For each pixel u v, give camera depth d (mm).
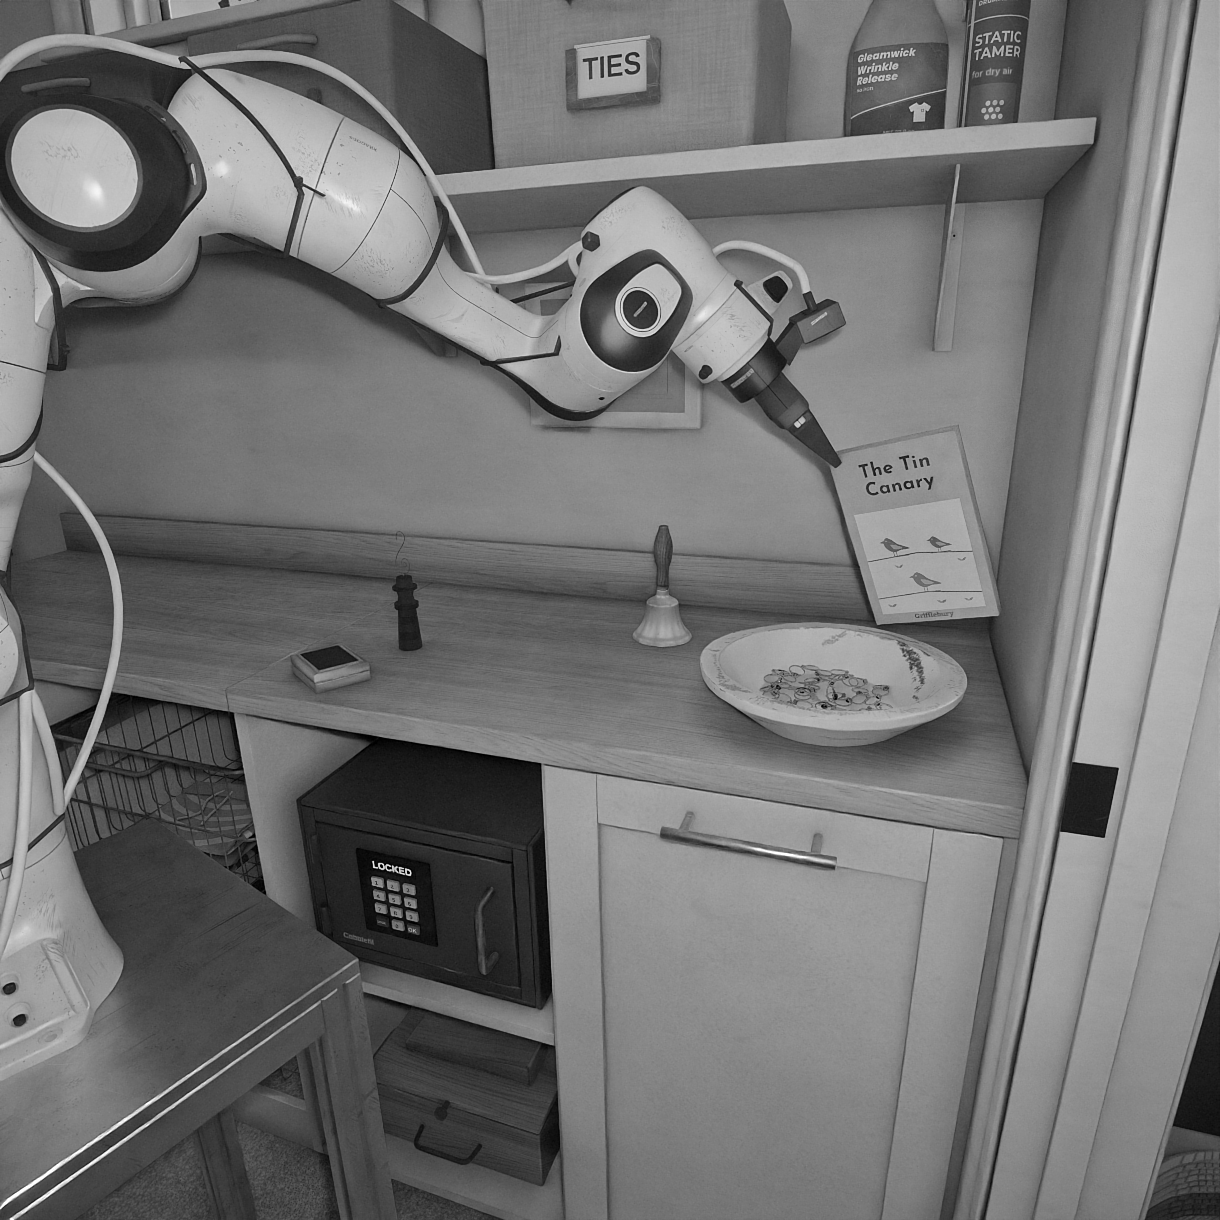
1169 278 498
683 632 1121
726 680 846
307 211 581
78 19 1336
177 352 1481
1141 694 574
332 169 573
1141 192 513
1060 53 933
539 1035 1021
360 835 1060
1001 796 727
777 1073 899
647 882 880
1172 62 472
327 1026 700
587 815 870
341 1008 717
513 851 984
